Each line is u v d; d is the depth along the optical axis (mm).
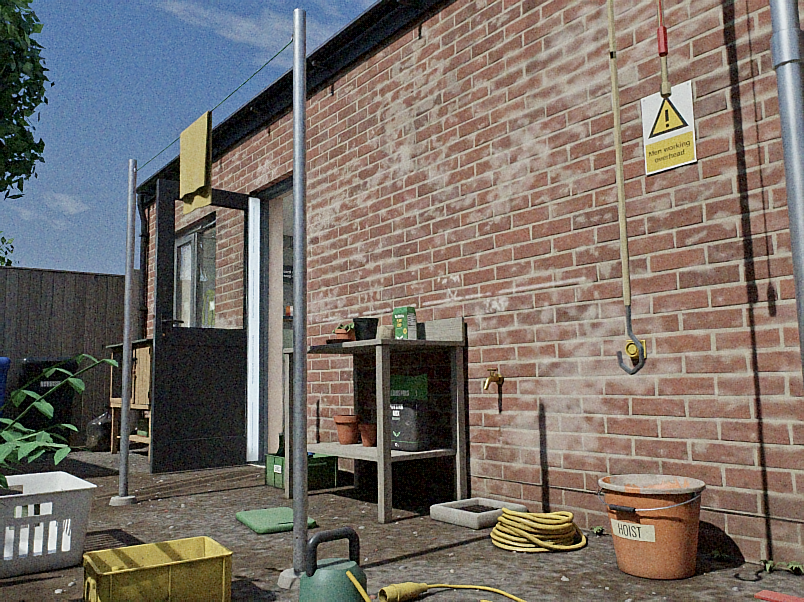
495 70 3220
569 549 2343
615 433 2589
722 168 2316
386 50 3945
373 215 3955
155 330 4648
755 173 2227
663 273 2471
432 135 3566
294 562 2039
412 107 3721
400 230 3736
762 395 2172
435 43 3591
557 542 2370
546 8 2986
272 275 5384
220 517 3068
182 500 3541
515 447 2989
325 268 4349
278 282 5410
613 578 2024
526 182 3025
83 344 7049
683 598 1830
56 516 2241
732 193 2285
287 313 8052
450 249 3402
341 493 3664
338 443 3660
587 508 2672
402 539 2574
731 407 2246
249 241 5178
